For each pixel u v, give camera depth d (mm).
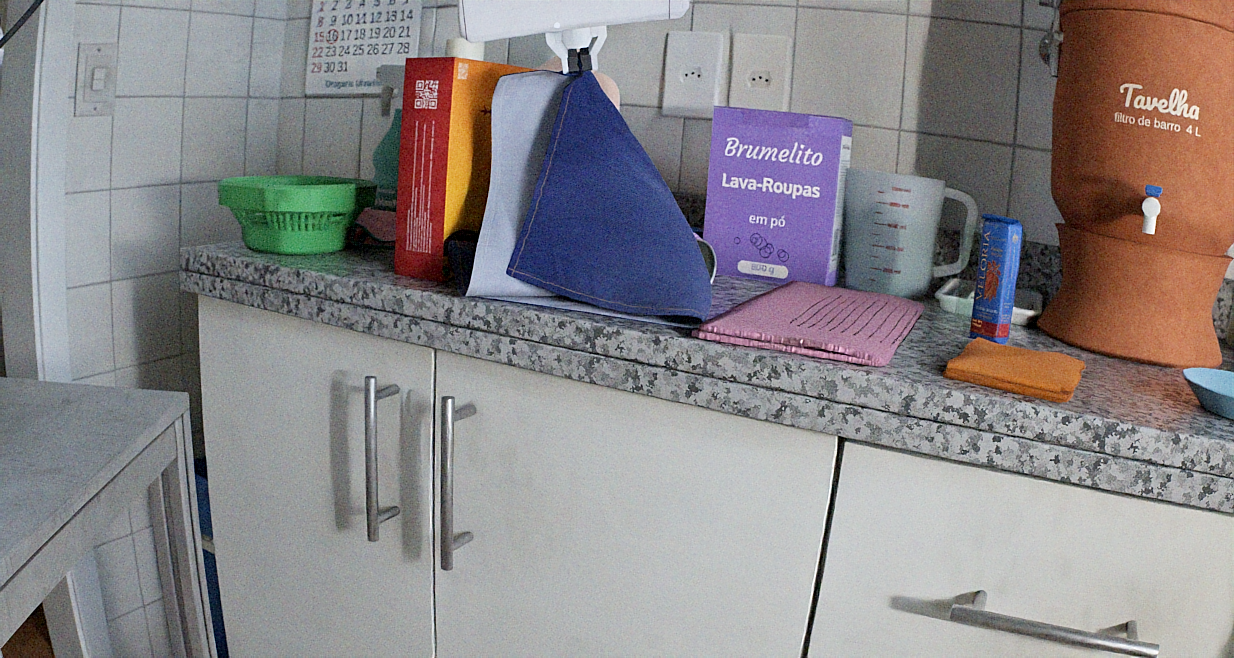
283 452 965
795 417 657
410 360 851
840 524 681
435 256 849
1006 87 1029
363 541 928
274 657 1055
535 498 810
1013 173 1046
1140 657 542
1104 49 723
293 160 1601
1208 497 520
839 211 992
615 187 780
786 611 714
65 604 1323
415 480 875
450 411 785
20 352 1238
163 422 753
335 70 1506
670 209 780
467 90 830
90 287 1288
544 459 798
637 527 765
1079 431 560
